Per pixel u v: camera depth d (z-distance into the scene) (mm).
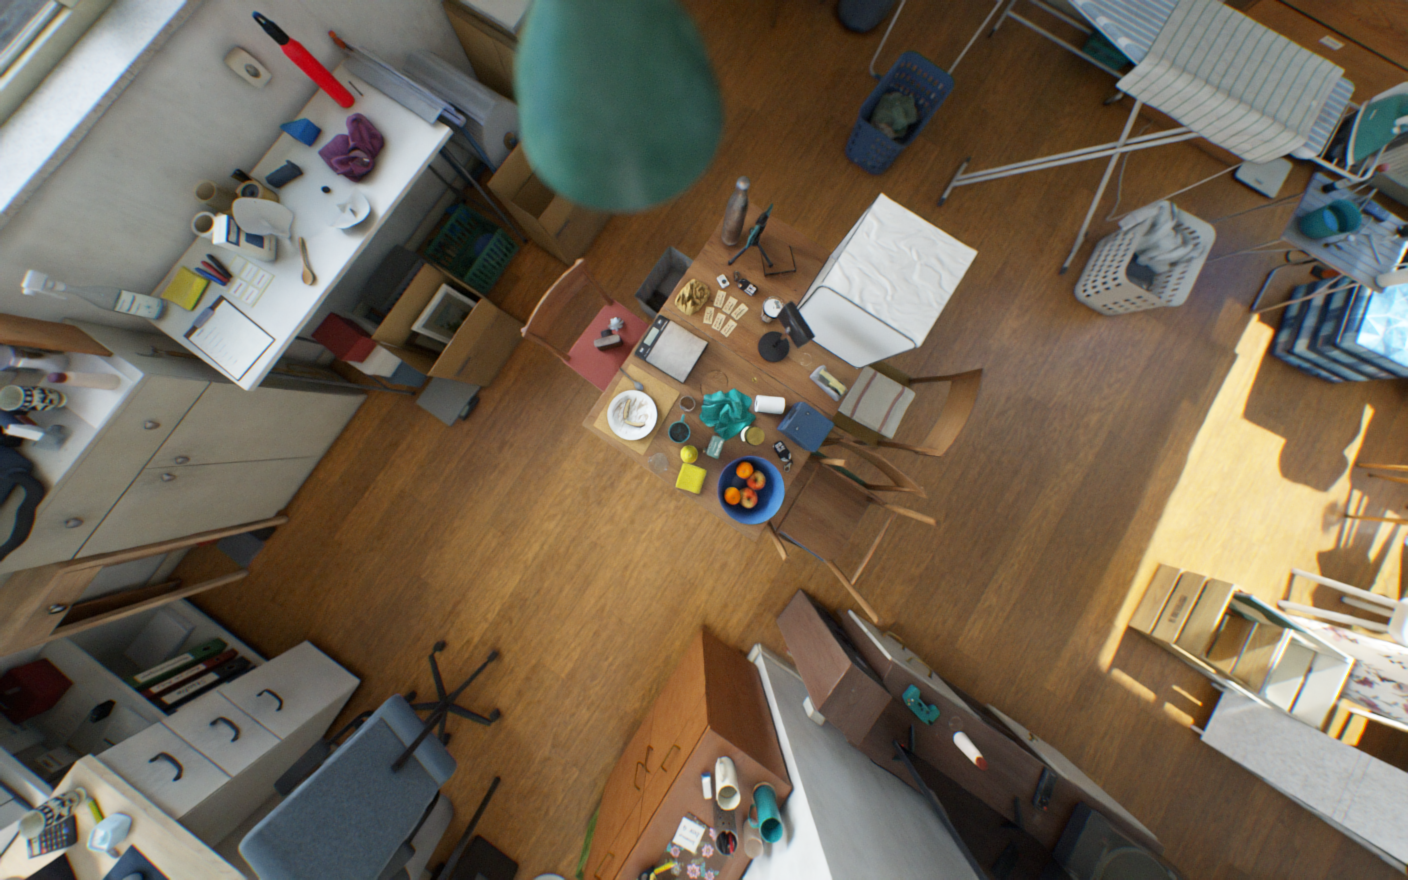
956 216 2101
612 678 1876
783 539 1690
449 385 1973
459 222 2093
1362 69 1625
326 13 1285
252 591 1911
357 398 1908
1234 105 1199
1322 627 1764
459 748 1845
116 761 1206
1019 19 2115
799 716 1502
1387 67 1589
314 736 1730
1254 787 1835
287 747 1554
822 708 1285
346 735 1850
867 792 1313
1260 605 1610
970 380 1253
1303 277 2072
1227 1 1805
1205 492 1964
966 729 1373
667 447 1236
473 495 1956
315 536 1936
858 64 2185
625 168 438
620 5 340
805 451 1236
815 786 1175
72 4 982
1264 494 1964
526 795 1826
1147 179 2123
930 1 2223
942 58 2189
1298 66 1217
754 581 1920
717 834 1050
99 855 1132
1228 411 2003
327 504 1951
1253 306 2045
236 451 1534
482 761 1840
